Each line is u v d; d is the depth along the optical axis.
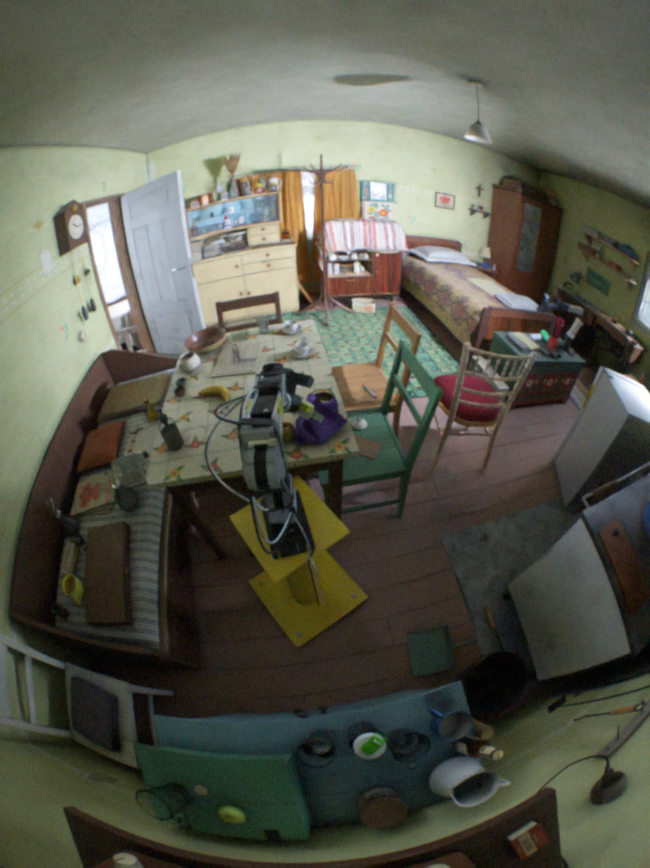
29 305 0.889
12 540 0.770
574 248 2.617
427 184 2.767
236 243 2.779
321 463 1.179
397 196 2.903
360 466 1.420
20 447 0.935
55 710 0.536
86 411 1.572
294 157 2.335
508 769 0.384
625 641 0.520
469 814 0.233
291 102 1.262
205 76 0.475
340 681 1.187
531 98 0.440
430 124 1.771
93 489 1.296
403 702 0.576
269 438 0.601
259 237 2.846
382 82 0.814
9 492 0.813
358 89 0.987
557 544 0.970
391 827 0.269
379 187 2.772
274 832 0.226
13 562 0.735
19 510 0.871
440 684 1.141
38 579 0.855
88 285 1.507
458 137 2.081
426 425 1.227
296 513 0.848
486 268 3.444
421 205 3.015
